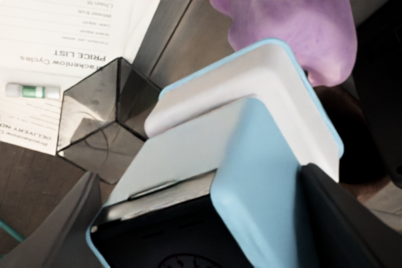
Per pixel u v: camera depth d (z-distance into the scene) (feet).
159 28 1.316
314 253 0.316
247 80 0.370
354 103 1.426
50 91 1.498
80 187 0.341
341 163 1.571
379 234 0.254
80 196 0.328
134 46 1.372
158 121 0.420
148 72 1.461
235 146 0.290
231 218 0.255
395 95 1.106
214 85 0.390
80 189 0.338
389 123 1.098
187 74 1.462
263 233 0.265
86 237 0.312
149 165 0.344
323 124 0.420
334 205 0.288
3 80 1.510
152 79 1.486
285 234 0.289
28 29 1.331
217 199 0.253
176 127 0.384
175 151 0.337
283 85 0.367
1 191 8.122
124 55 1.403
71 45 1.375
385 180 1.295
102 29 1.321
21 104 1.608
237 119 0.321
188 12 1.268
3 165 7.422
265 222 0.272
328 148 0.405
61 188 7.970
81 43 1.367
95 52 1.394
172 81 1.490
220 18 1.281
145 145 0.391
